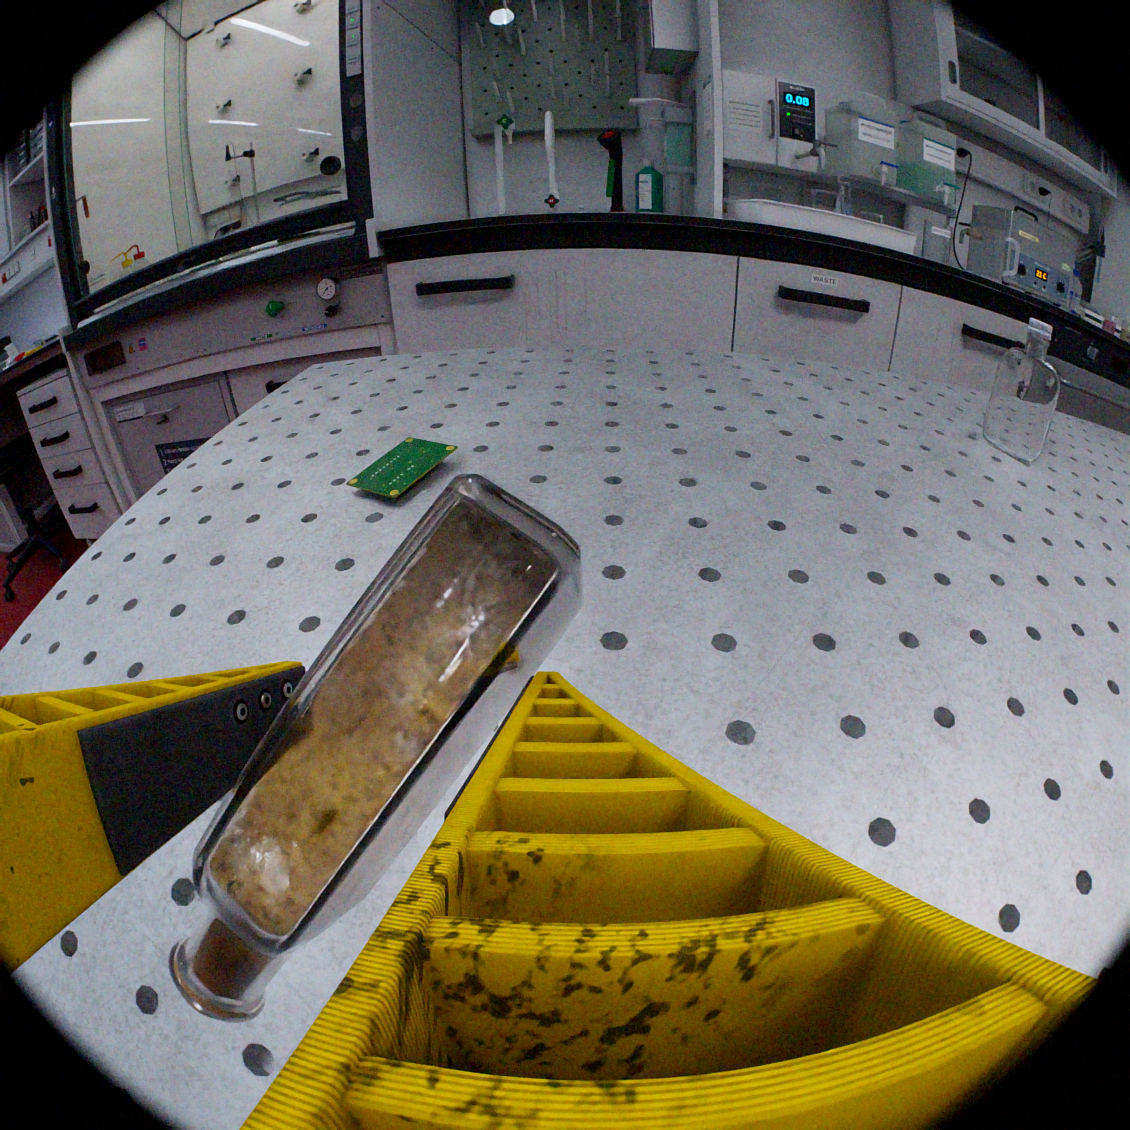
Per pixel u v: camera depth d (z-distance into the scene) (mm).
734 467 367
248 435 474
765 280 885
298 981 113
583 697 72
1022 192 989
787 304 908
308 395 560
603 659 227
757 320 939
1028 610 229
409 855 155
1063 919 92
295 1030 99
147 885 128
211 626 247
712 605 251
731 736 204
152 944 109
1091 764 140
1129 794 119
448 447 376
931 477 360
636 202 1326
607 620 246
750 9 940
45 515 1810
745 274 884
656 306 950
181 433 1265
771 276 878
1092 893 94
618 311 965
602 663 225
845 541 290
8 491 1533
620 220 830
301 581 277
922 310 851
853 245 785
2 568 1565
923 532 296
